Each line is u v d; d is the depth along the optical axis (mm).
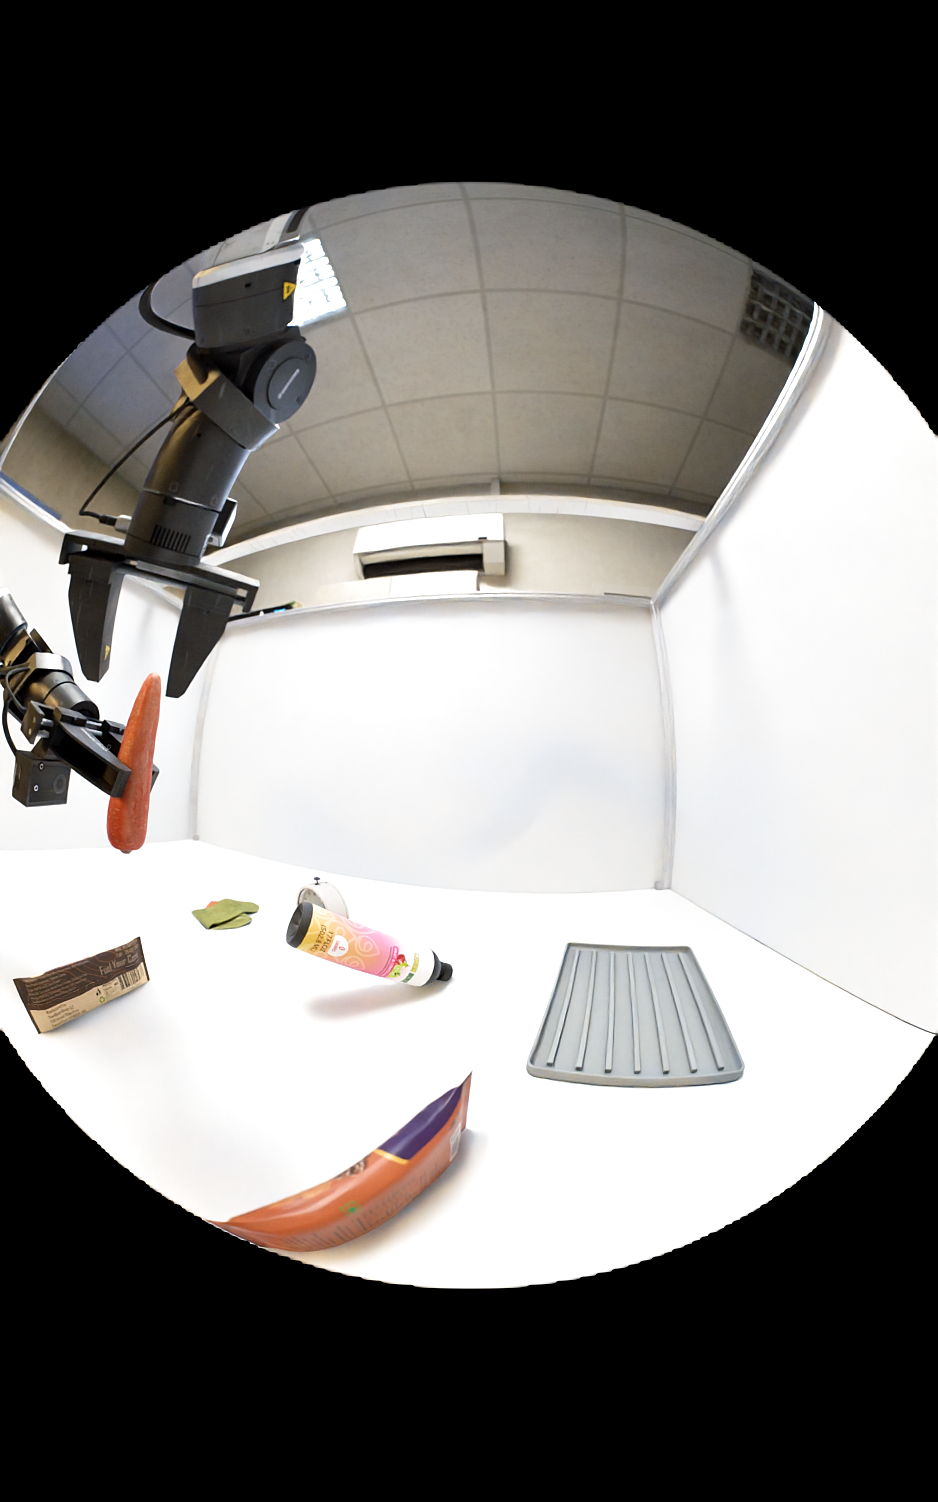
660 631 783
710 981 280
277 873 715
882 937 119
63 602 358
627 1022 241
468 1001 309
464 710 825
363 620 900
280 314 53
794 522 263
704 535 494
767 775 392
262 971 301
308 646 910
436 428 1377
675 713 733
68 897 237
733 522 406
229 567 2019
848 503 155
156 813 718
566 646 823
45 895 195
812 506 218
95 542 89
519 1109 147
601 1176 69
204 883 530
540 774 781
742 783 459
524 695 815
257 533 2040
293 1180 52
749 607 417
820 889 243
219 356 61
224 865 681
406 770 817
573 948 434
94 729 177
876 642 175
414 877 773
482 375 1027
